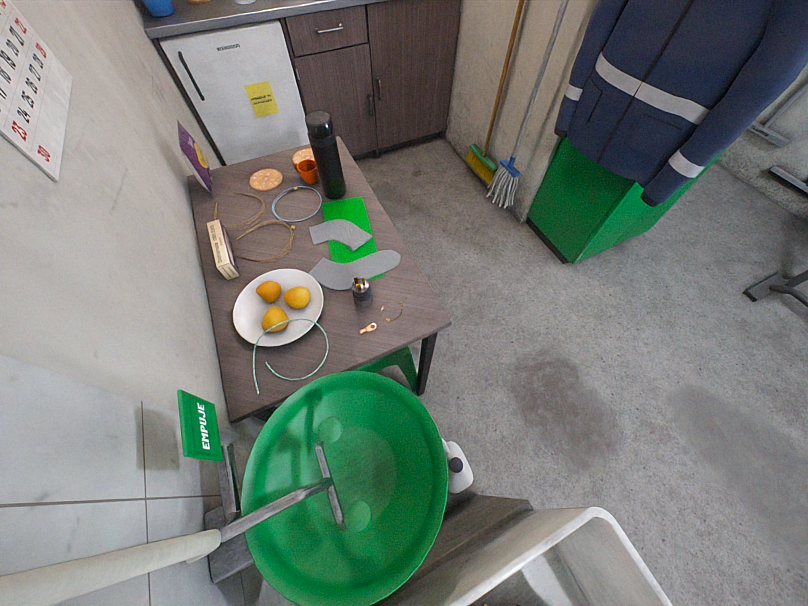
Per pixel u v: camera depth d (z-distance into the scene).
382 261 0.854
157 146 0.882
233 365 0.707
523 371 1.461
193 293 0.730
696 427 1.343
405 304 0.794
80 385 0.333
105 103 0.670
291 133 1.841
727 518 1.178
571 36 1.239
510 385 1.427
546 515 0.554
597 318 1.609
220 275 0.833
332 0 1.449
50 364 0.318
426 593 0.512
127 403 0.387
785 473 1.257
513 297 1.669
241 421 0.712
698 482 1.237
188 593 0.364
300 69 1.613
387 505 0.483
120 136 0.678
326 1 1.442
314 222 0.935
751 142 2.071
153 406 0.431
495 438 1.312
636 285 1.717
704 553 1.124
